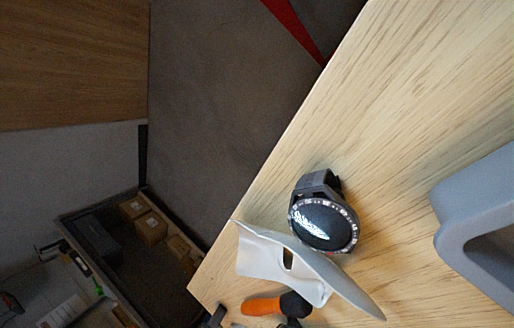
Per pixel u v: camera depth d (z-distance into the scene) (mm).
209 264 334
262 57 936
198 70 1177
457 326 141
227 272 309
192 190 1819
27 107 1008
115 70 1234
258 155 1210
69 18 921
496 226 64
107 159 1638
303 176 125
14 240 1436
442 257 77
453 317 139
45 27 879
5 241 1385
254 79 1007
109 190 1902
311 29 782
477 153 96
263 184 184
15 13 789
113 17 1052
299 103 935
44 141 1172
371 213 139
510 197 61
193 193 1833
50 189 1403
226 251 281
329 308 210
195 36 1086
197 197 1825
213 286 368
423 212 121
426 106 99
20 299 1555
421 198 118
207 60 1112
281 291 247
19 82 926
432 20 86
